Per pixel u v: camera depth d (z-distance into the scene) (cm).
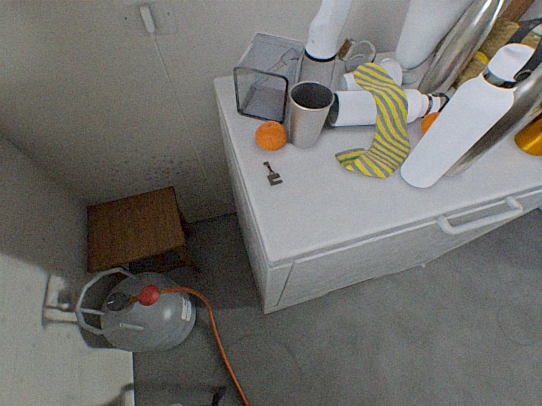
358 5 67.1
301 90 49.9
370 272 96.4
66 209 88.8
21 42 53.5
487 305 123.5
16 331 58.9
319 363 109.3
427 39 57.0
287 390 104.3
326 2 45.7
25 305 63.0
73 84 63.3
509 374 109.7
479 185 52.1
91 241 90.7
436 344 114.5
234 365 107.9
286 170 52.4
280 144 52.0
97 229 93.0
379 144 55.6
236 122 58.7
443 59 55.7
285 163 53.2
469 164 47.9
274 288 65.8
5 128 67.6
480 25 48.7
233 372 106.7
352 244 51.5
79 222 94.6
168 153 91.9
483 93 34.1
